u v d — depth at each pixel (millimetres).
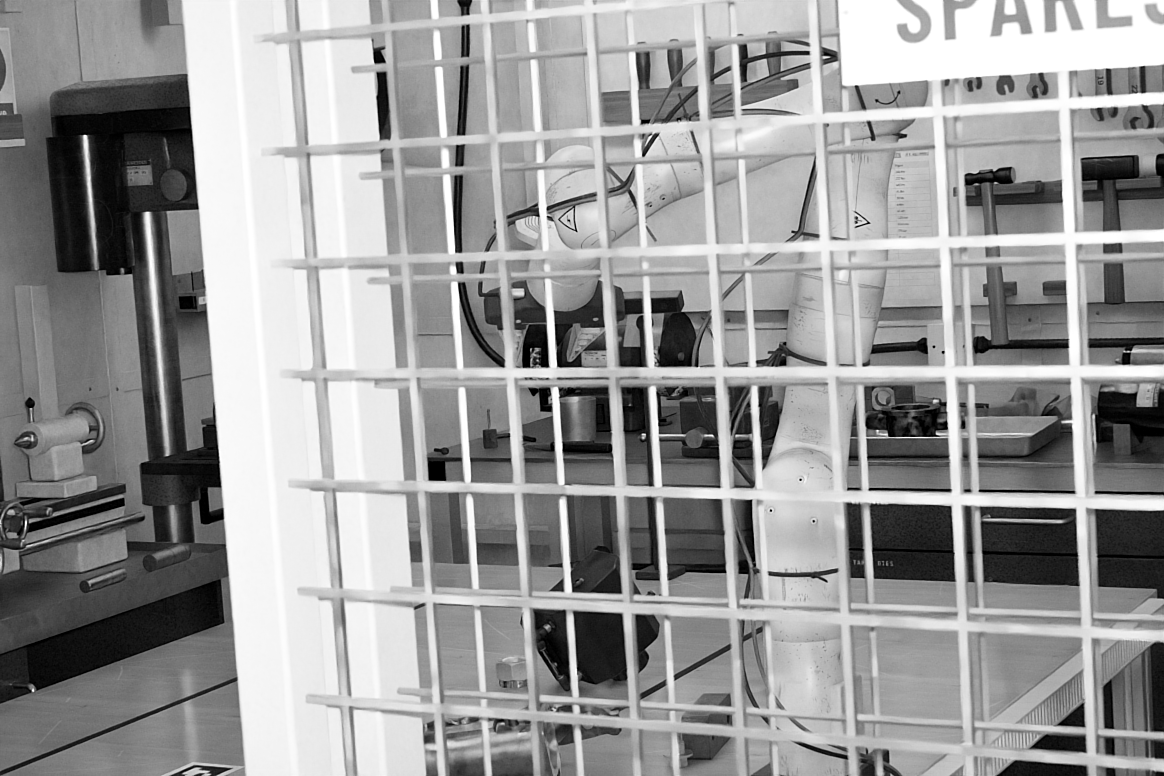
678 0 977
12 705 3254
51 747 3014
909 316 4714
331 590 1102
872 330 2468
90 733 3073
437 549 4481
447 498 4457
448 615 3656
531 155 4965
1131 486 3872
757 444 1085
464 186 5131
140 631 3969
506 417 5158
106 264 4155
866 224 2456
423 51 5133
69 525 3806
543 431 4685
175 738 3019
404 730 1191
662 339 4531
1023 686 3002
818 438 2525
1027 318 4606
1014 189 4495
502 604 1057
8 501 3808
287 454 1106
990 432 4222
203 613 3906
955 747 960
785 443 2534
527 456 4359
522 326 2649
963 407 4636
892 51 932
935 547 4036
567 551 1137
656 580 3820
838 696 2483
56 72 4284
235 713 3128
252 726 1120
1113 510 3890
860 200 2465
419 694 1181
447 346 5201
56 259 4282
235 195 1085
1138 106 4415
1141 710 3493
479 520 5222
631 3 988
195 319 4641
